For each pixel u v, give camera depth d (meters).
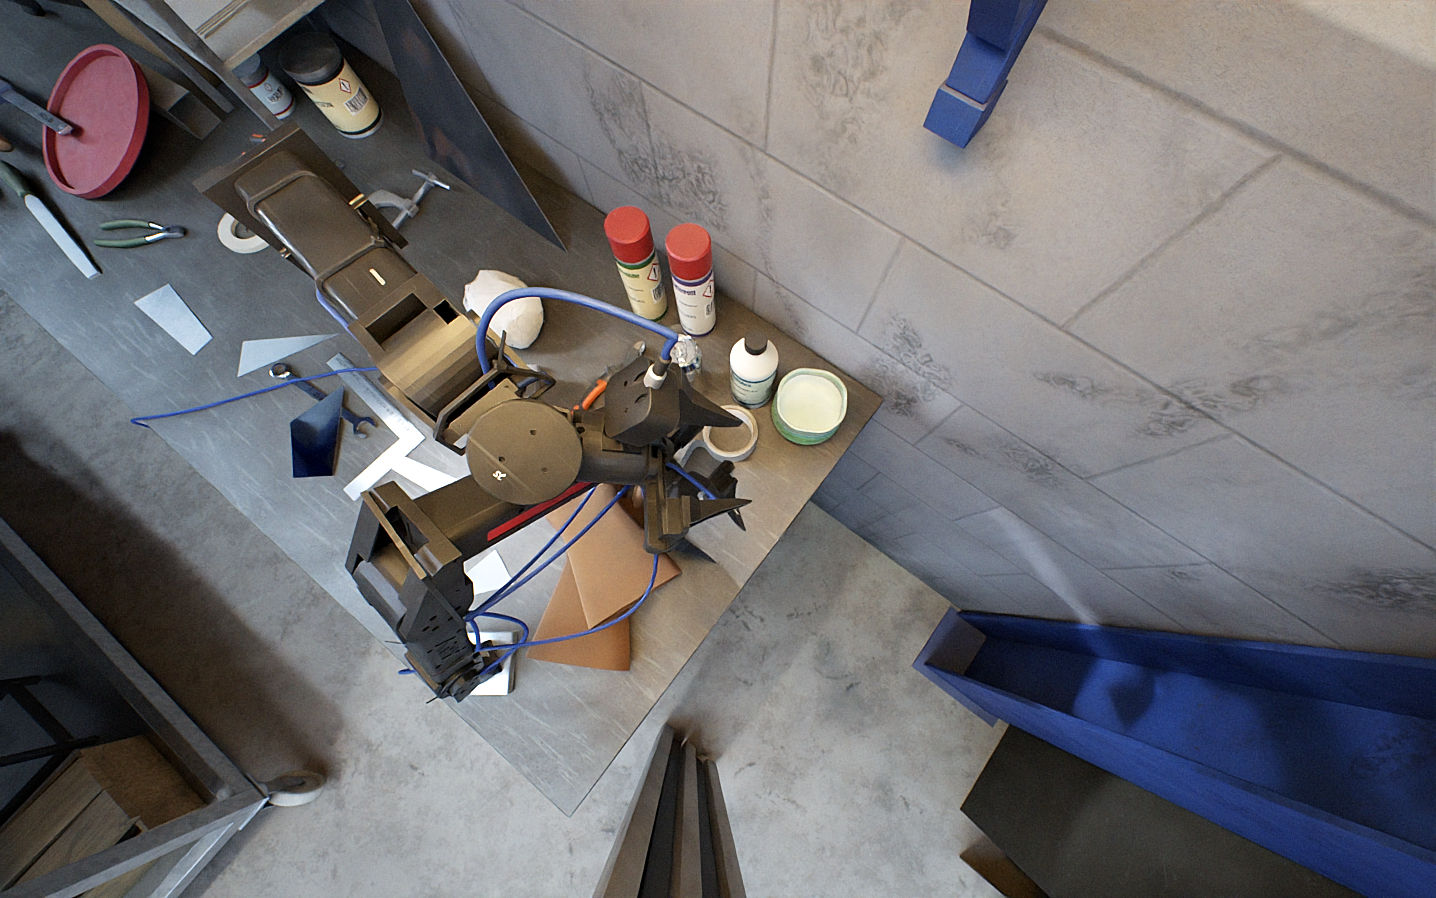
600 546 0.672
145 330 0.830
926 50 0.359
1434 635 0.495
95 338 0.827
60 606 1.358
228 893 1.396
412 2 0.733
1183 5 0.265
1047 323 0.484
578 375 0.802
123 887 1.160
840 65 0.407
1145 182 0.340
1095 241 0.393
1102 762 0.978
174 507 1.678
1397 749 0.572
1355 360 0.347
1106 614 0.931
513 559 0.729
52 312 0.841
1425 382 0.332
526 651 0.696
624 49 0.543
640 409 0.272
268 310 0.838
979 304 0.519
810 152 0.497
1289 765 0.651
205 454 0.774
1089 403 0.534
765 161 0.546
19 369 1.813
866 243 0.550
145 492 1.692
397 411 0.786
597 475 0.338
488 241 0.868
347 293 0.291
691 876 0.638
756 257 0.706
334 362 0.809
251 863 1.414
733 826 1.426
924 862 1.399
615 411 0.290
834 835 1.418
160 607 1.595
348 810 1.445
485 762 1.473
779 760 1.467
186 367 0.812
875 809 1.433
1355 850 0.502
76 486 1.699
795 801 1.440
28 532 1.661
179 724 1.295
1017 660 1.325
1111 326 0.444
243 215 0.342
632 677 0.686
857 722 1.491
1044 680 1.179
